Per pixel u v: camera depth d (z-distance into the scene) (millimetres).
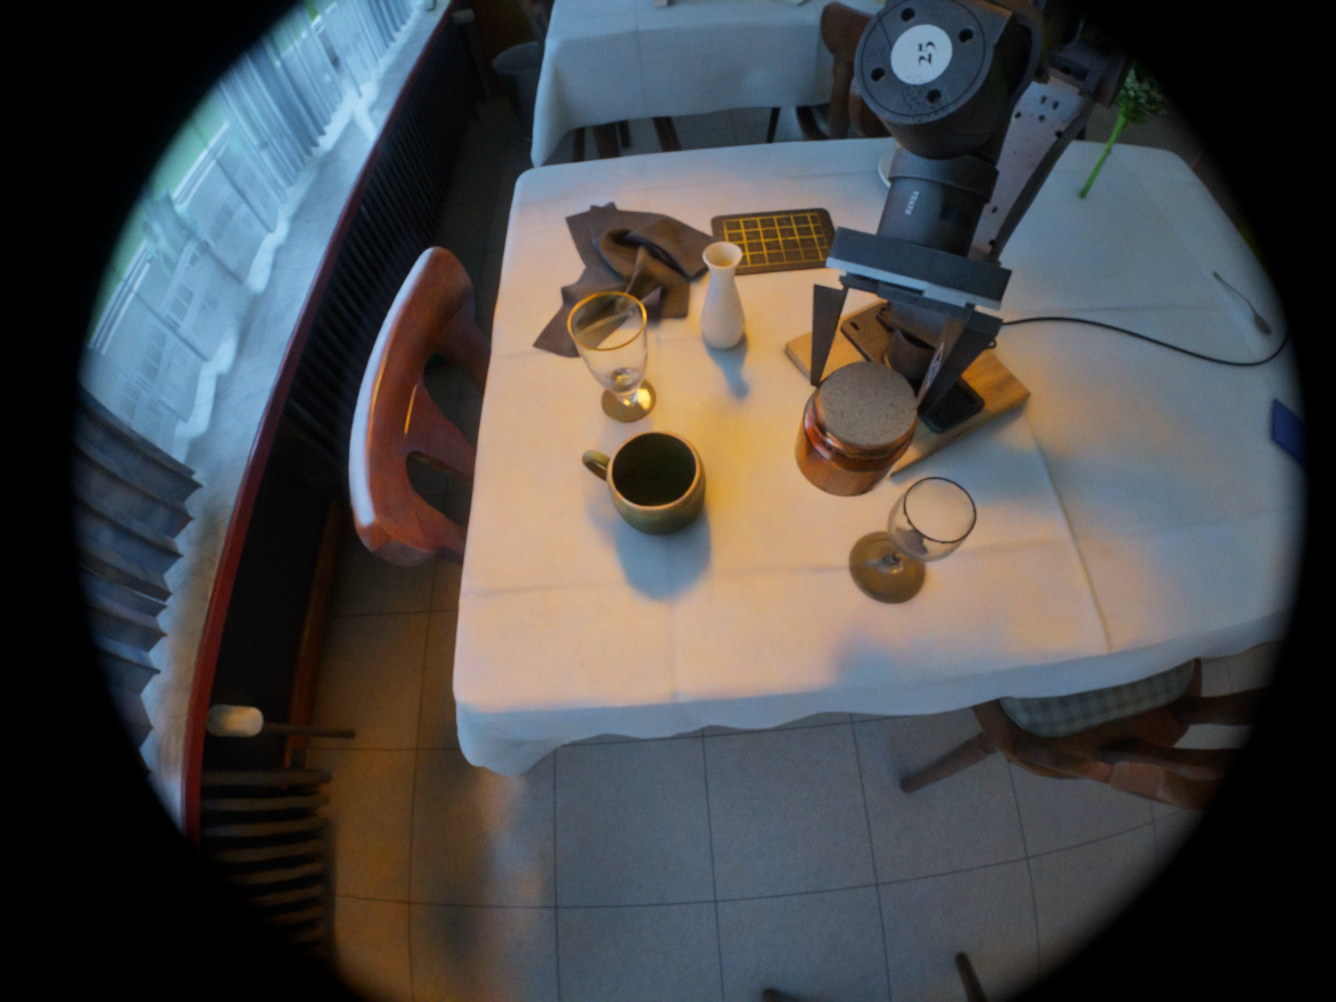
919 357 575
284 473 1235
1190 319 670
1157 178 821
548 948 978
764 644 516
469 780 1136
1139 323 669
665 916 1000
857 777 1099
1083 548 537
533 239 801
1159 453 581
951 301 287
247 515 811
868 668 500
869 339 643
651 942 979
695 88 1266
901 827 1048
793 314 702
